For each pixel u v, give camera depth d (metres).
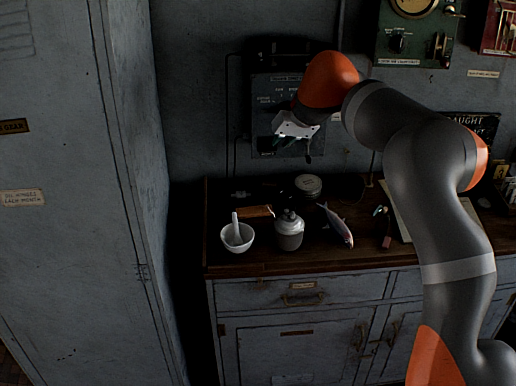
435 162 0.744
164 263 1.381
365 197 1.588
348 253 1.387
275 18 1.308
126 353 1.439
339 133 1.583
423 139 0.753
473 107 1.560
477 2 1.294
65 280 1.198
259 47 1.281
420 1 1.191
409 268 1.419
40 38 0.784
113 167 0.988
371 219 1.503
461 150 0.763
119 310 1.295
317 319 1.535
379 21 1.227
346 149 1.624
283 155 1.472
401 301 1.525
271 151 1.458
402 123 0.890
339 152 1.633
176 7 1.255
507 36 1.290
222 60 1.376
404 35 1.259
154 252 1.215
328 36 1.358
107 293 1.244
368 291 1.468
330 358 1.700
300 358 1.677
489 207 1.546
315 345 1.630
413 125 0.781
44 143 0.929
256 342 1.580
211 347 2.148
